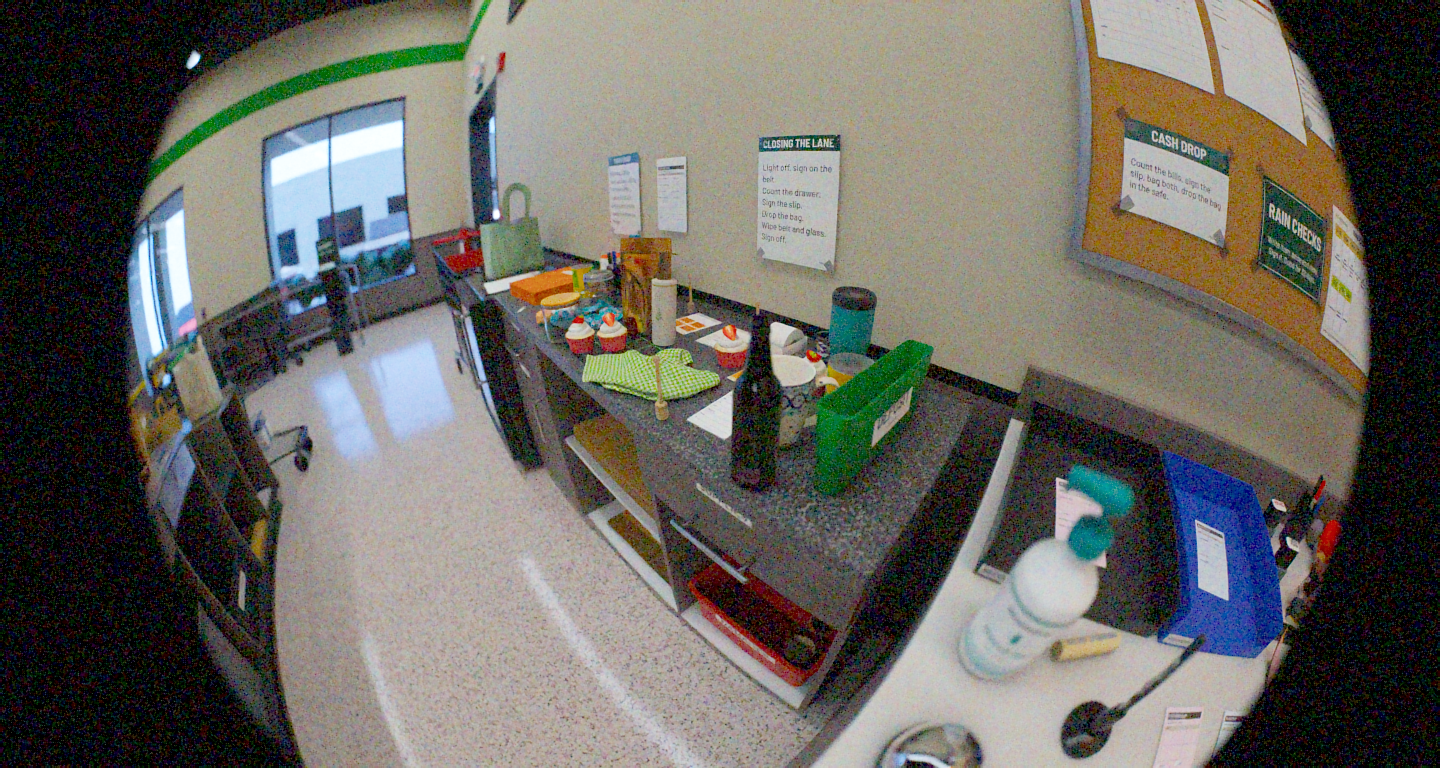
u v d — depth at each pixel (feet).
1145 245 1.120
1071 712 0.429
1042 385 1.682
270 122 4.510
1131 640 0.541
